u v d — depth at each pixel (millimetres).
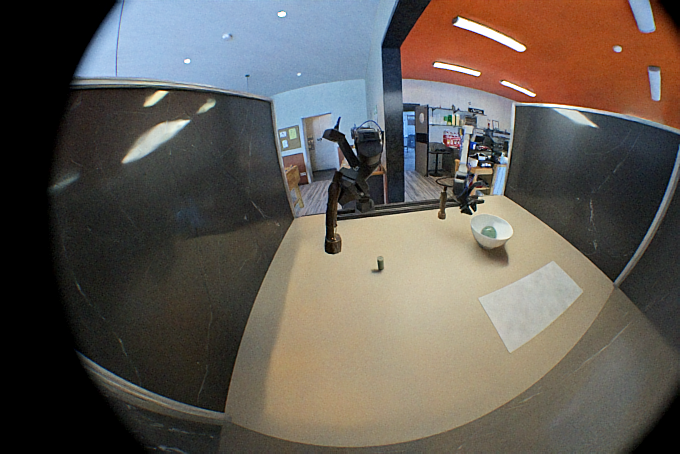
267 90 2869
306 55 1804
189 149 268
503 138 4951
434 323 504
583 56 603
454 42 1608
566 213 755
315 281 688
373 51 1619
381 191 2058
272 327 456
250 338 388
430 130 4791
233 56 1000
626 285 178
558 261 628
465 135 977
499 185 3007
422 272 728
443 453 78
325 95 3813
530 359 290
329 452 103
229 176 495
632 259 243
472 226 876
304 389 280
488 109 4624
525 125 985
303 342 429
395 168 1642
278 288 630
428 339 452
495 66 2140
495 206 1246
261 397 212
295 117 3924
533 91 2811
